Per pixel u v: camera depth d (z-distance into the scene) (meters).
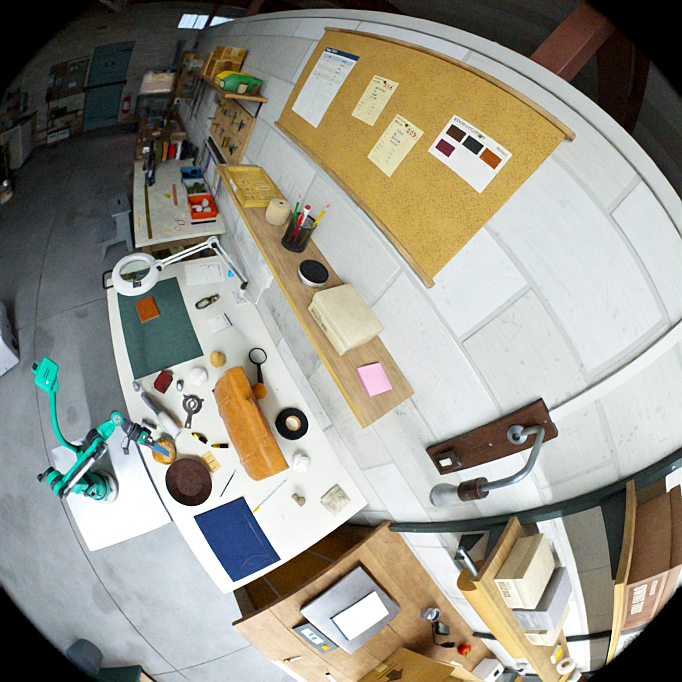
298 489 0.968
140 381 0.876
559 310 0.393
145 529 0.650
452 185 0.471
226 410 0.824
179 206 1.337
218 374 1.069
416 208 0.554
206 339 1.120
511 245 0.435
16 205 1.150
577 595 0.306
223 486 0.842
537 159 0.317
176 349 1.021
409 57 0.383
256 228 0.776
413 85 0.421
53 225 1.496
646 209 0.185
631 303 0.266
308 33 0.545
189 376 0.970
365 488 1.047
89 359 1.352
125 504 0.660
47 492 0.718
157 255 1.503
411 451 0.791
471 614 0.705
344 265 0.799
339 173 0.685
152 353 0.954
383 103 0.498
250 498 0.864
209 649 0.675
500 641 0.366
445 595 0.823
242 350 1.181
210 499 0.791
